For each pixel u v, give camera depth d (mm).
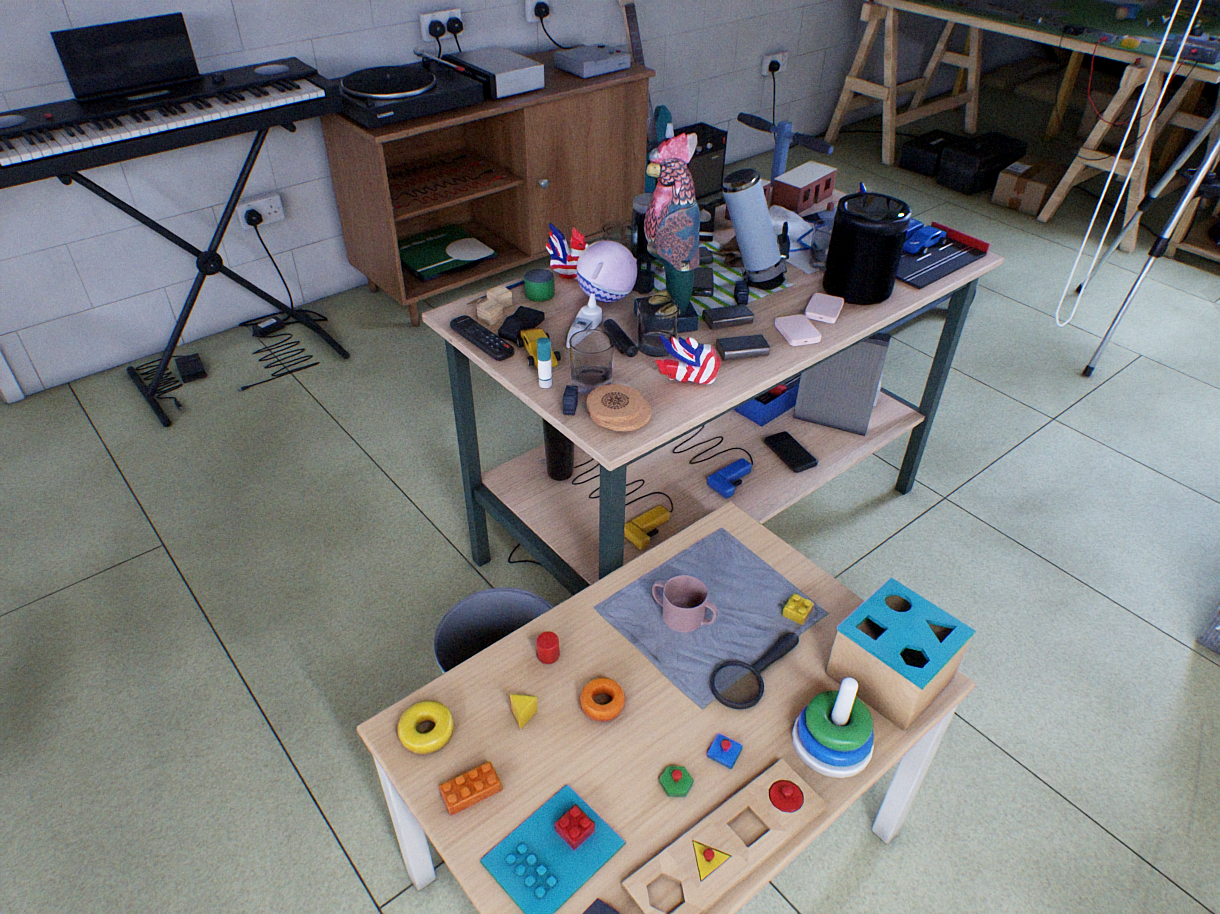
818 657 1438
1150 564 2296
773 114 4330
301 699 1946
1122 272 3556
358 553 2294
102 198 2665
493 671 1409
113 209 2700
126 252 2788
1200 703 1965
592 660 1428
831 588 1555
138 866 1657
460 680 1395
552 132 3075
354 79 2795
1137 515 2440
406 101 2699
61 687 1963
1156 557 2316
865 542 2346
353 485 2500
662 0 3631
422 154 3254
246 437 2663
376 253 3041
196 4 2564
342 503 2441
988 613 2161
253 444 2638
